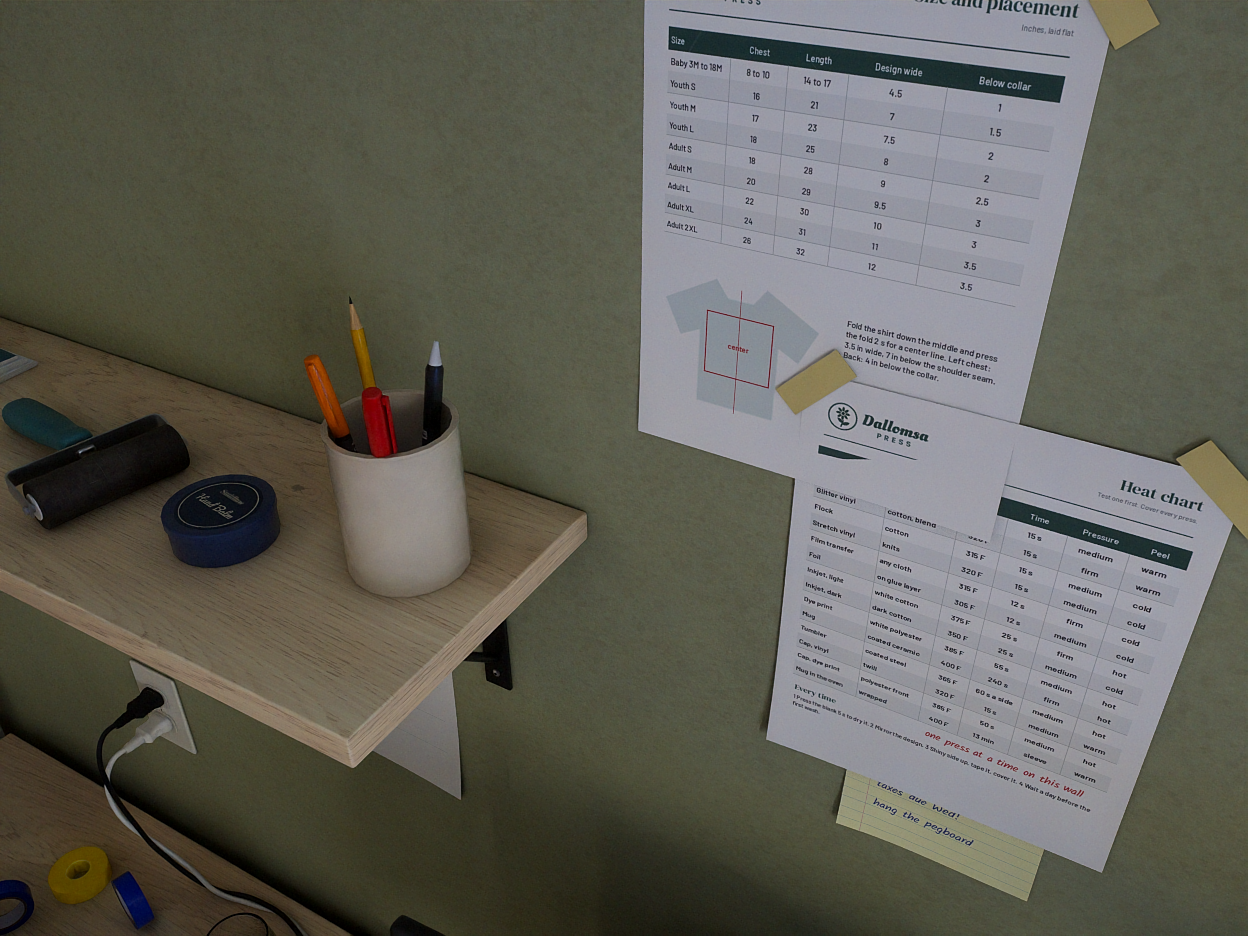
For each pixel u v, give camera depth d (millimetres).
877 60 494
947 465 575
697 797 822
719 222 575
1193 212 459
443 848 1064
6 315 998
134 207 824
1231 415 491
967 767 668
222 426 830
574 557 762
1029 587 585
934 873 731
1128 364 503
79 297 922
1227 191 449
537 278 657
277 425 830
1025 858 681
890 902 768
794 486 635
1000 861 693
